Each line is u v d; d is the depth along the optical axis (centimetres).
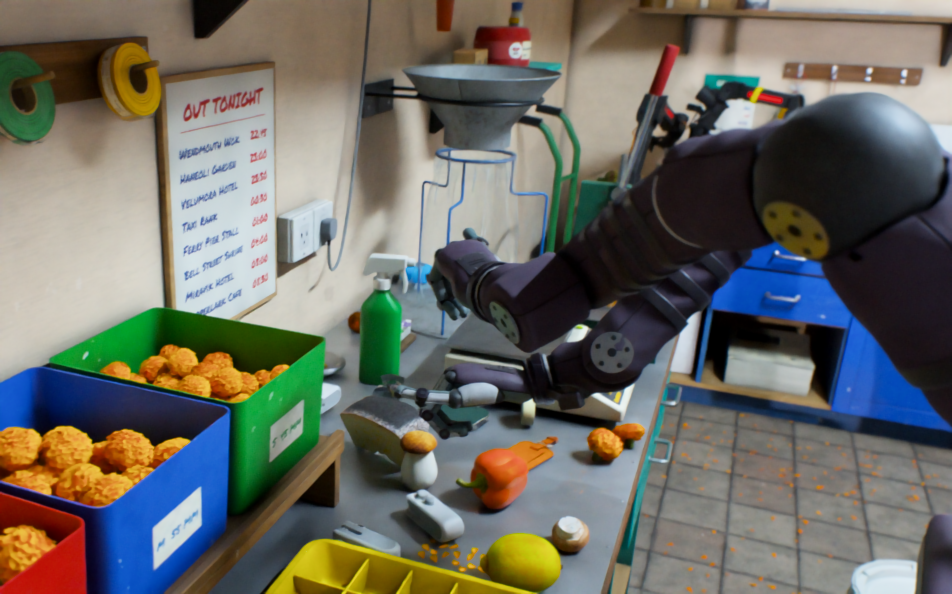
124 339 127.7
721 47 367.2
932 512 286.0
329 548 114.6
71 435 99.2
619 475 140.7
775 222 52.8
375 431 139.8
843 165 48.5
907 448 326.7
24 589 73.4
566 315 83.8
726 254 98.9
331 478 129.2
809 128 50.3
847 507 288.3
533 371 110.1
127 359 128.9
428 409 112.9
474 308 94.0
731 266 99.8
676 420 345.8
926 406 319.8
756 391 345.7
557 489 136.5
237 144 148.0
